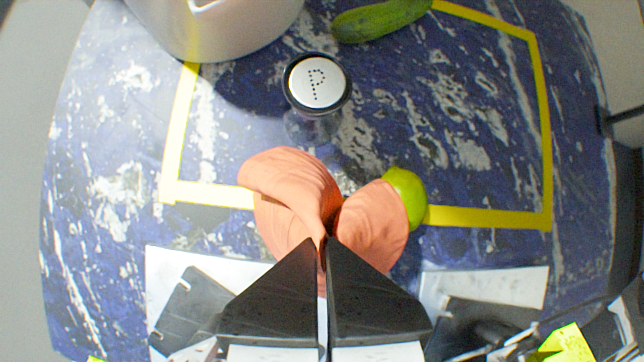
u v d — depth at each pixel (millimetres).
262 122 338
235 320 70
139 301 307
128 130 324
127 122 325
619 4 346
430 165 349
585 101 389
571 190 367
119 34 334
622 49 505
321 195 144
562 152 371
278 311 75
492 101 366
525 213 355
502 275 328
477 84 366
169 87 333
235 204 328
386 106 351
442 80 361
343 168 341
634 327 85
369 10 313
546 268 334
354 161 342
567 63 393
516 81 374
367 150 345
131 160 322
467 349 297
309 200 134
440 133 354
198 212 324
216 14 203
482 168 355
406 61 360
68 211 307
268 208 224
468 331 309
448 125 356
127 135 324
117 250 310
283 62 347
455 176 351
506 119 365
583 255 361
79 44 327
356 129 346
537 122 371
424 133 352
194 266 298
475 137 358
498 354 243
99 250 307
